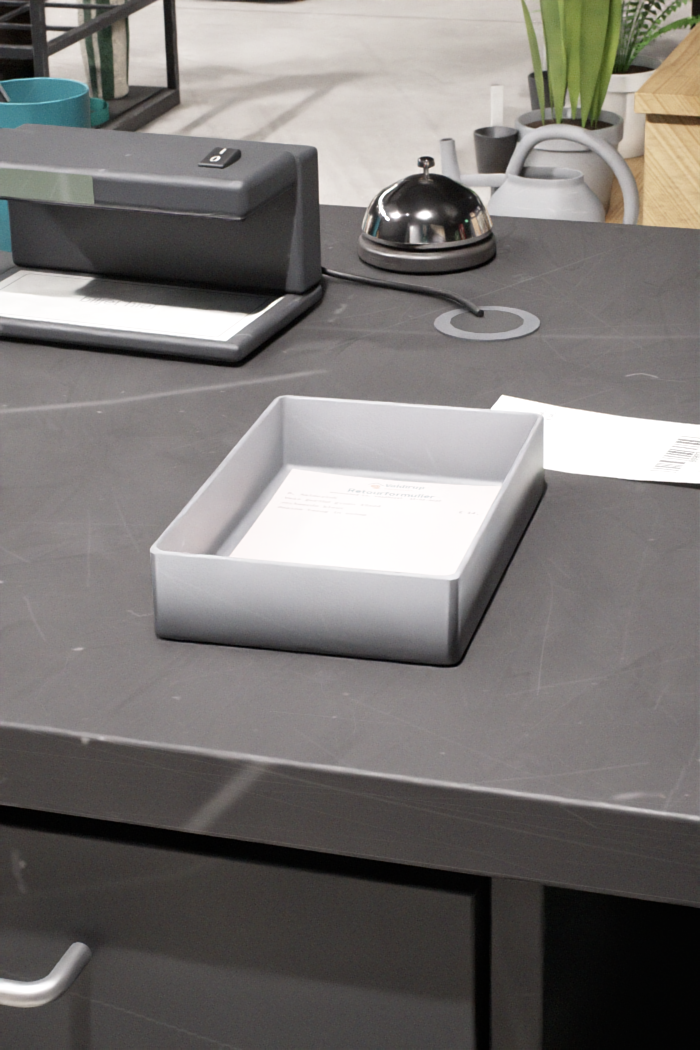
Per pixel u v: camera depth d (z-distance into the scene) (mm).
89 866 965
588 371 1288
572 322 1364
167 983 976
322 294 1422
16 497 1144
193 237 1385
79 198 1316
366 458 1149
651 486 1139
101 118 5483
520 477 1067
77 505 1133
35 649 993
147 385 1284
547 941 930
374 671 967
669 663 968
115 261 1411
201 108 5787
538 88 3295
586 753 901
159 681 963
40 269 1433
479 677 960
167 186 1293
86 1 5605
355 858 939
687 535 1085
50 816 974
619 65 3616
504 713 932
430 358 1313
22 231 1427
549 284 1430
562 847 877
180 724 929
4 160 1331
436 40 6436
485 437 1129
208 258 1387
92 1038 999
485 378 1282
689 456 1172
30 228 1424
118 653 988
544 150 3283
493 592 1034
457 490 1116
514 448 1127
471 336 1339
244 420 1232
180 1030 983
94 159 1327
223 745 913
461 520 1084
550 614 1012
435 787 884
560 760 896
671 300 1396
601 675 959
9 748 937
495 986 937
